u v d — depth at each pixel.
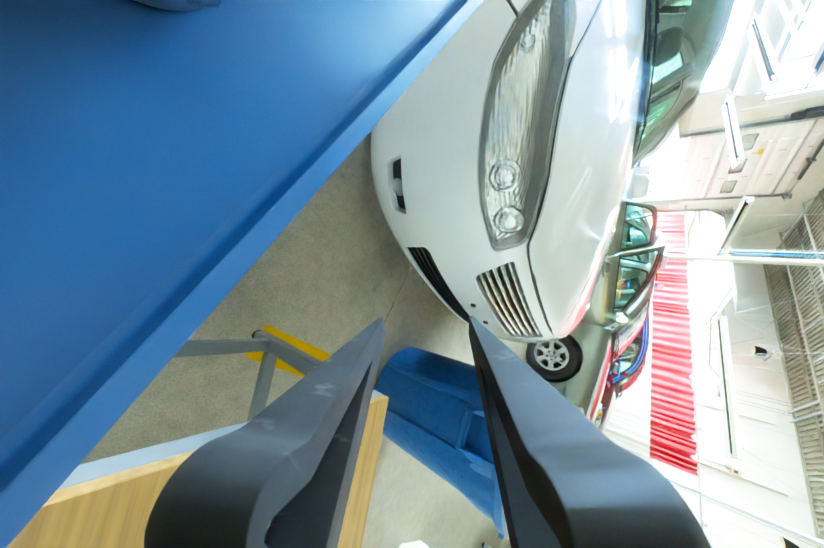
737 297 11.137
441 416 1.099
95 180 0.103
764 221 9.899
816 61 4.109
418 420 1.150
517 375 0.076
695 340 10.999
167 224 0.121
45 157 0.094
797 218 9.375
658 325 8.839
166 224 0.120
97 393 0.093
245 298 0.865
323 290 1.093
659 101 2.528
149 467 0.267
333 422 0.072
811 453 7.999
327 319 1.118
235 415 0.865
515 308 1.111
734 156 6.032
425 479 1.836
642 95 1.461
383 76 0.216
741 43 6.594
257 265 0.887
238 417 0.872
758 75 6.598
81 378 0.103
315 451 0.063
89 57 0.100
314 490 0.078
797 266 9.307
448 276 0.997
